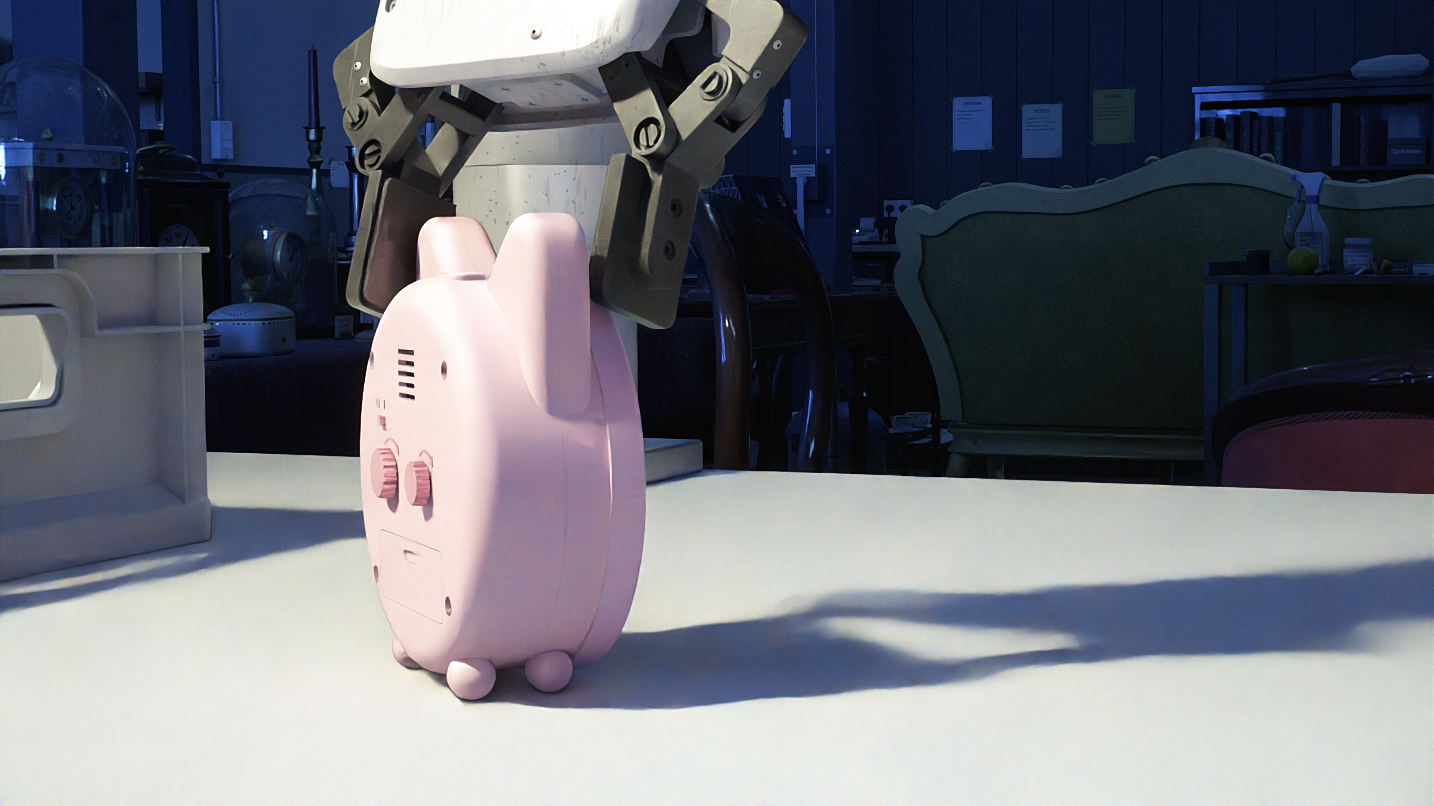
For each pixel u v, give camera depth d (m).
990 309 6.517
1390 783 0.506
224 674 0.647
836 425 6.598
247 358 3.045
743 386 1.829
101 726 0.578
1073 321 6.422
